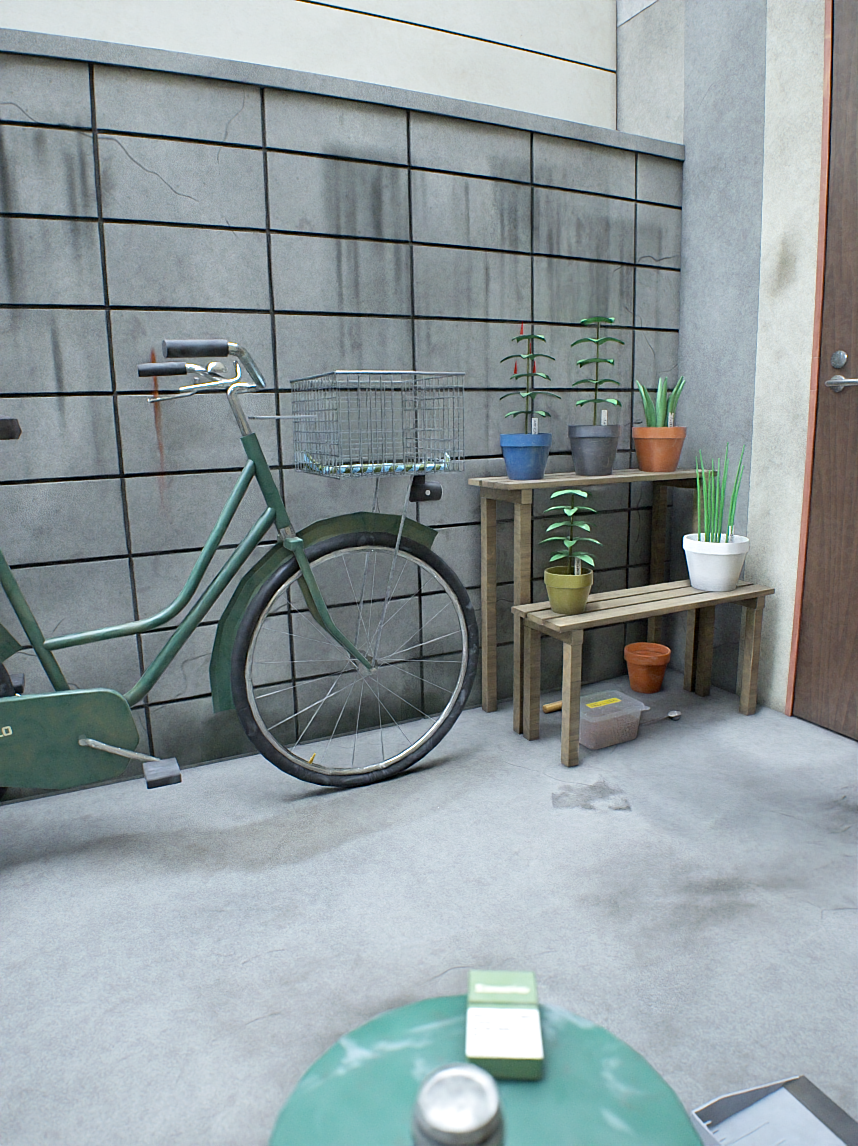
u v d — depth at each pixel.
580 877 1.483
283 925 1.356
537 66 2.670
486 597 2.259
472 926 1.345
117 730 1.539
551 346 2.268
